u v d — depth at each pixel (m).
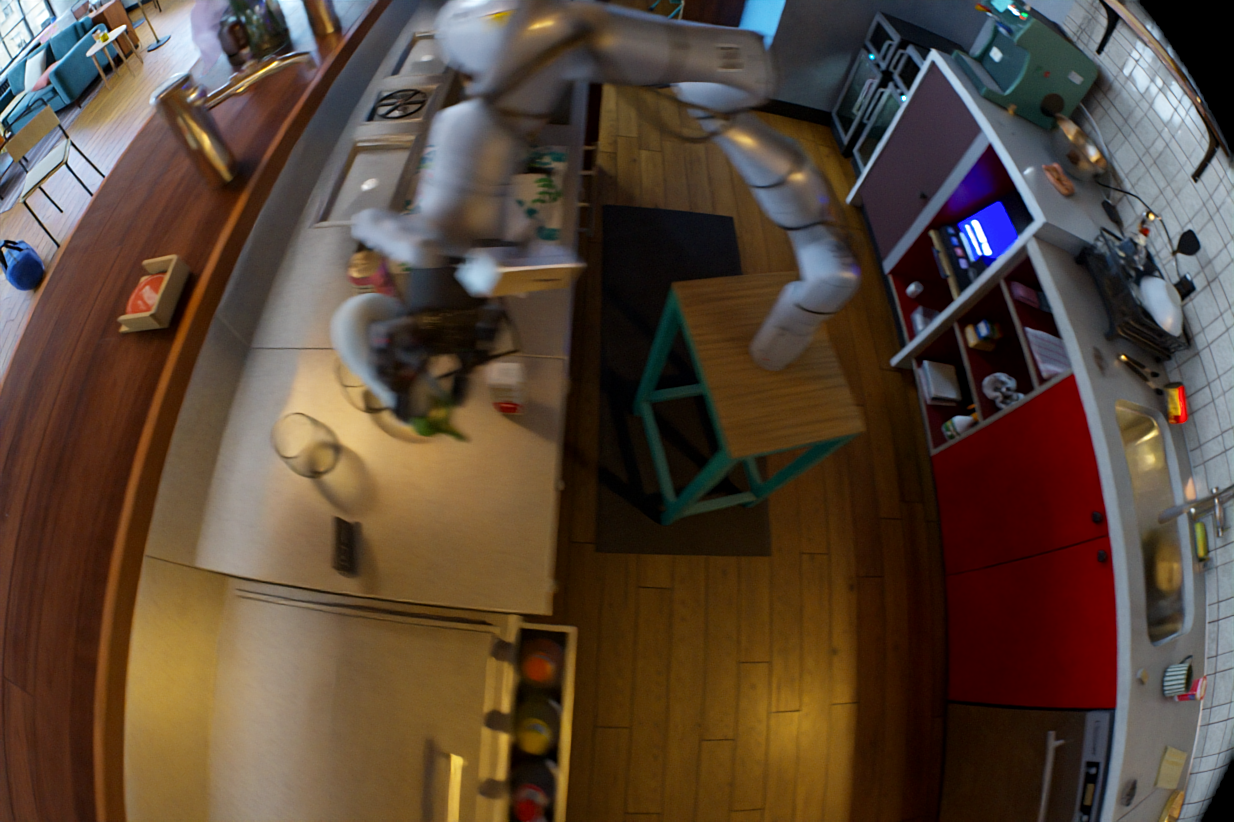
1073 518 0.948
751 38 0.405
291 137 0.785
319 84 0.827
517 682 0.938
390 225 0.323
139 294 0.619
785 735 1.417
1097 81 0.913
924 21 1.606
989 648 1.204
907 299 1.841
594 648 1.510
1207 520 0.734
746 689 1.469
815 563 1.602
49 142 2.606
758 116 2.384
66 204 2.247
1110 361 0.917
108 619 0.480
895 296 1.854
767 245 2.047
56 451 0.551
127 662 0.500
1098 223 1.024
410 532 0.717
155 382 0.588
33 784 0.383
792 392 1.008
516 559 0.708
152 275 0.631
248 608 0.760
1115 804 0.543
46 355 0.607
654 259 1.991
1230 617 0.547
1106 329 0.955
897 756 1.377
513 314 0.839
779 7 1.817
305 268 0.873
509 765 0.836
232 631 0.749
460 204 0.335
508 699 0.764
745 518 1.647
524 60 0.270
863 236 2.103
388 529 0.717
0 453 0.546
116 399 0.579
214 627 0.735
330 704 0.716
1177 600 0.758
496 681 0.743
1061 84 0.971
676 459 1.708
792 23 1.854
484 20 0.257
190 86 0.540
